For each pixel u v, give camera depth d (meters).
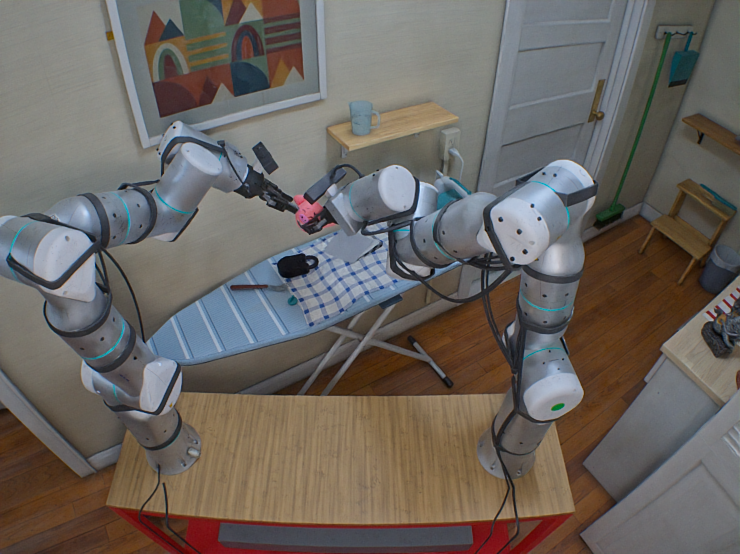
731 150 2.251
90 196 0.722
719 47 2.238
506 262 0.699
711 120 2.481
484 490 1.128
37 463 1.858
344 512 1.090
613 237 3.060
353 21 1.271
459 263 1.571
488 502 1.105
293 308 1.411
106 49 0.967
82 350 0.703
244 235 1.564
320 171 1.566
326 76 1.347
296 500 1.108
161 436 1.039
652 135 2.673
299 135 1.433
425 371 2.301
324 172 1.577
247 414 1.278
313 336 2.118
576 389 0.864
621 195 2.938
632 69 2.090
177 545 1.424
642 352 2.368
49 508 1.714
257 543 1.483
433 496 1.119
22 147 0.986
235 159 1.040
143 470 1.141
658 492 1.236
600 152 2.453
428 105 1.590
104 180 1.176
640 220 3.211
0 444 1.902
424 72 1.521
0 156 0.963
